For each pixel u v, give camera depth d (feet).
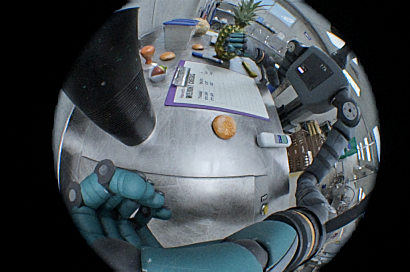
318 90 0.571
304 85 0.718
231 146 0.721
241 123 0.824
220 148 0.688
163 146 0.565
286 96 4.834
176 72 0.739
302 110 1.195
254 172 0.717
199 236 0.292
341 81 0.267
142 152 0.505
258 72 1.395
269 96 1.186
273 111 1.084
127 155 0.459
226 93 0.869
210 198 0.370
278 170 0.813
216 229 0.325
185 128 0.650
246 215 0.387
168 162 0.547
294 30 3.591
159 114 0.615
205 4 1.692
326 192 5.552
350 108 0.254
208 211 0.347
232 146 0.724
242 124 0.824
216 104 0.783
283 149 0.929
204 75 0.868
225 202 0.382
